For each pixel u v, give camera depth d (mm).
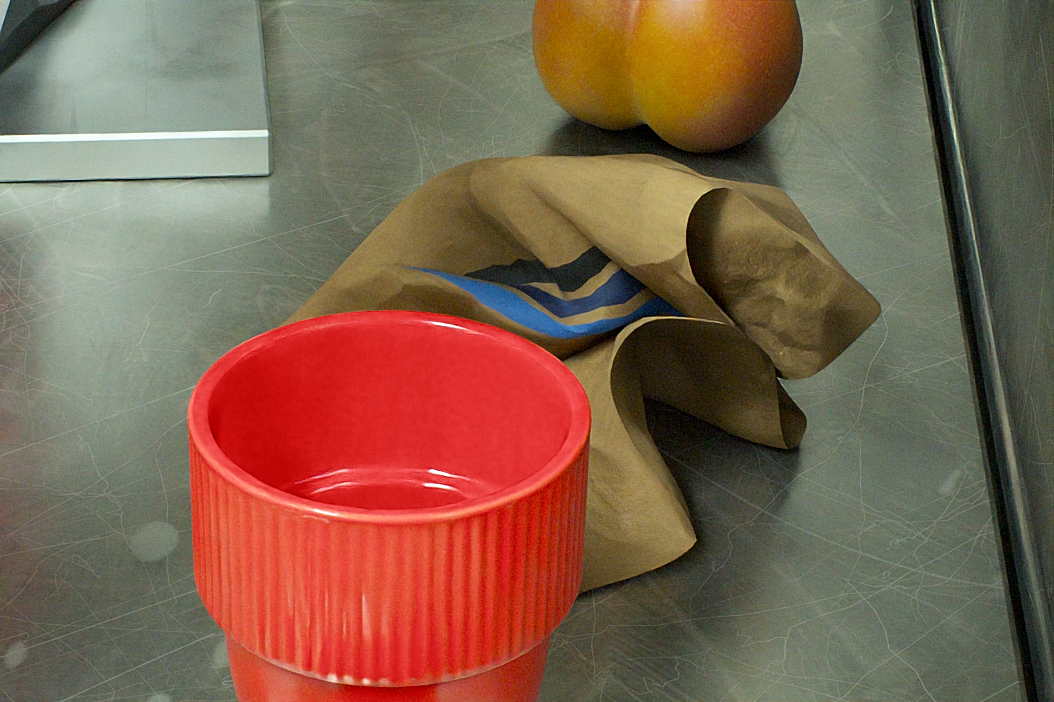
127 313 785
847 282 686
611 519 693
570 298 723
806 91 937
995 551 689
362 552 524
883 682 639
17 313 784
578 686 634
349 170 873
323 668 540
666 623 657
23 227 831
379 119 907
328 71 941
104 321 781
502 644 545
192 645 644
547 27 876
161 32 924
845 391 758
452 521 522
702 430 737
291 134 895
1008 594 674
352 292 728
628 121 886
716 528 695
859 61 961
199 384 561
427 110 915
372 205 851
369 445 604
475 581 532
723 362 703
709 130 870
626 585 671
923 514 703
